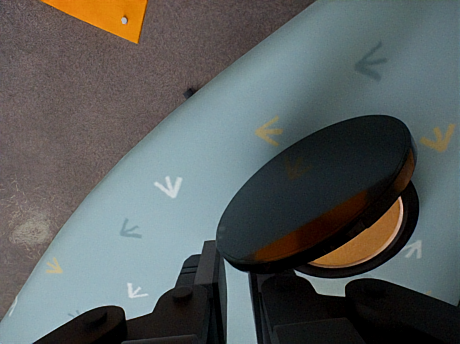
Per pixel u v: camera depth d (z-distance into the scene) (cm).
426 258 15.5
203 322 5.7
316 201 7.9
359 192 7.0
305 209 8.0
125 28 88.6
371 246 14.4
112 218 15.5
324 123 12.7
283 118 12.7
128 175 14.4
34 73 97.3
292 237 7.3
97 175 112.7
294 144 12.9
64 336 5.8
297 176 10.0
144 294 17.8
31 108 102.6
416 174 13.4
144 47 91.8
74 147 108.1
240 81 12.2
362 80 11.8
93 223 15.7
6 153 110.8
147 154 13.9
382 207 6.5
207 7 86.1
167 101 98.7
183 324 5.7
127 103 99.8
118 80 96.7
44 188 116.6
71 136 106.3
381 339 5.6
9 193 118.6
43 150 109.4
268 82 12.0
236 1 85.0
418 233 14.8
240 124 12.9
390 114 12.3
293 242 7.1
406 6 10.7
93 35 91.1
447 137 12.6
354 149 8.9
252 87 12.2
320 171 9.2
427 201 14.0
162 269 16.9
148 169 14.1
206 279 7.7
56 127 105.1
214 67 93.1
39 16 90.0
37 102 101.5
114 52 93.0
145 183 14.5
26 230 126.3
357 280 6.7
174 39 90.3
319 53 11.5
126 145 106.6
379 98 12.1
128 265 16.9
